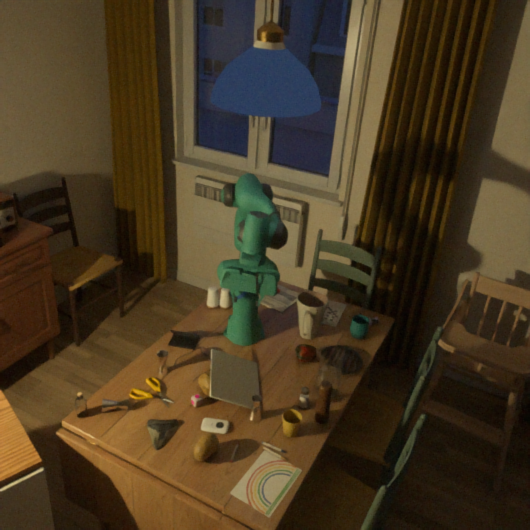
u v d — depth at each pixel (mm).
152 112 3520
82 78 3502
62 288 3874
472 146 2841
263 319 2579
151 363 2257
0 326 2862
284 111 1593
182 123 3733
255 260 1809
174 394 2109
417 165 2830
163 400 2070
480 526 2560
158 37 3470
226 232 3726
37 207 3470
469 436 3037
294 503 2075
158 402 2068
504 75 2645
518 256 2957
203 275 4119
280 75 1588
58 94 3370
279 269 3755
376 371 3458
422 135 2772
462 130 2669
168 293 4082
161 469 1807
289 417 1987
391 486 1668
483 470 2841
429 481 2756
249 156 3566
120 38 3383
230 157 3639
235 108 1605
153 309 3890
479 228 2994
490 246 3005
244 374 2193
